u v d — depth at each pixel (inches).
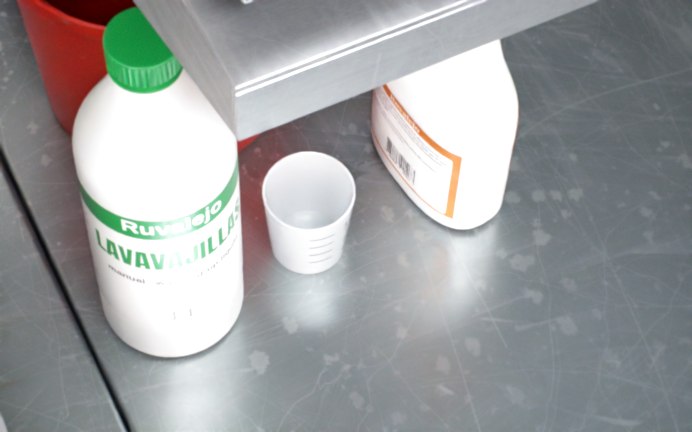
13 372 41.30
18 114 44.96
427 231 43.48
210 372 41.42
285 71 23.20
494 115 39.70
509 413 41.05
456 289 42.68
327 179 42.37
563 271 43.00
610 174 44.44
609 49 46.40
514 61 46.14
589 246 43.37
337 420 40.87
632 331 42.21
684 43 46.56
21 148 44.44
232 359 41.60
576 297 42.64
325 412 40.96
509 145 40.87
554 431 40.85
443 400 41.18
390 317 42.25
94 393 41.08
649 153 44.78
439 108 39.87
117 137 34.86
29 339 41.75
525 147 44.79
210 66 23.84
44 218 43.43
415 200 43.52
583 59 46.22
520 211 43.83
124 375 41.33
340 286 42.65
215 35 23.42
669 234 43.59
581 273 42.98
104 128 34.99
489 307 42.45
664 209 43.95
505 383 41.44
